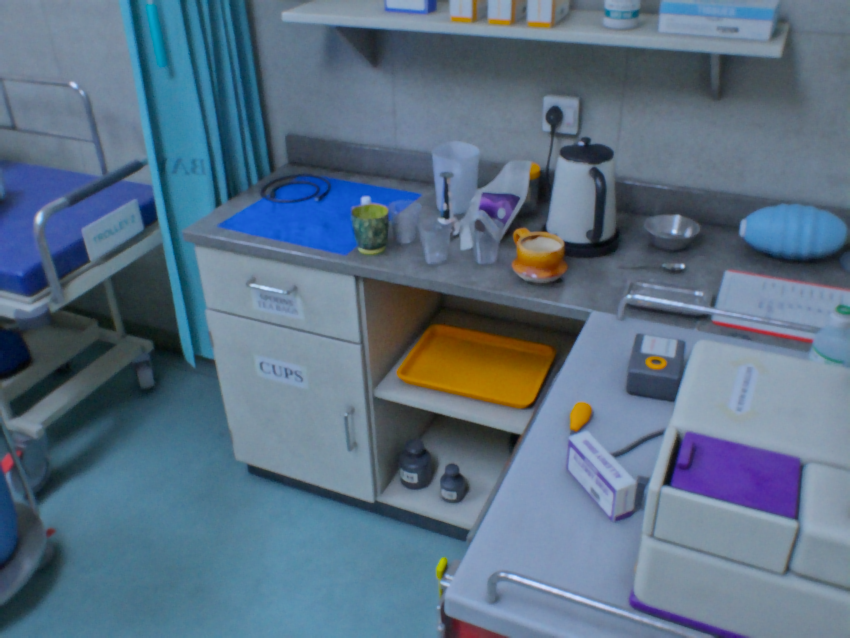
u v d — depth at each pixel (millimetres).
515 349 2177
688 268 1755
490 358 2148
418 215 2029
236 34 2163
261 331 2070
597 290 1687
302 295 1953
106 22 2413
